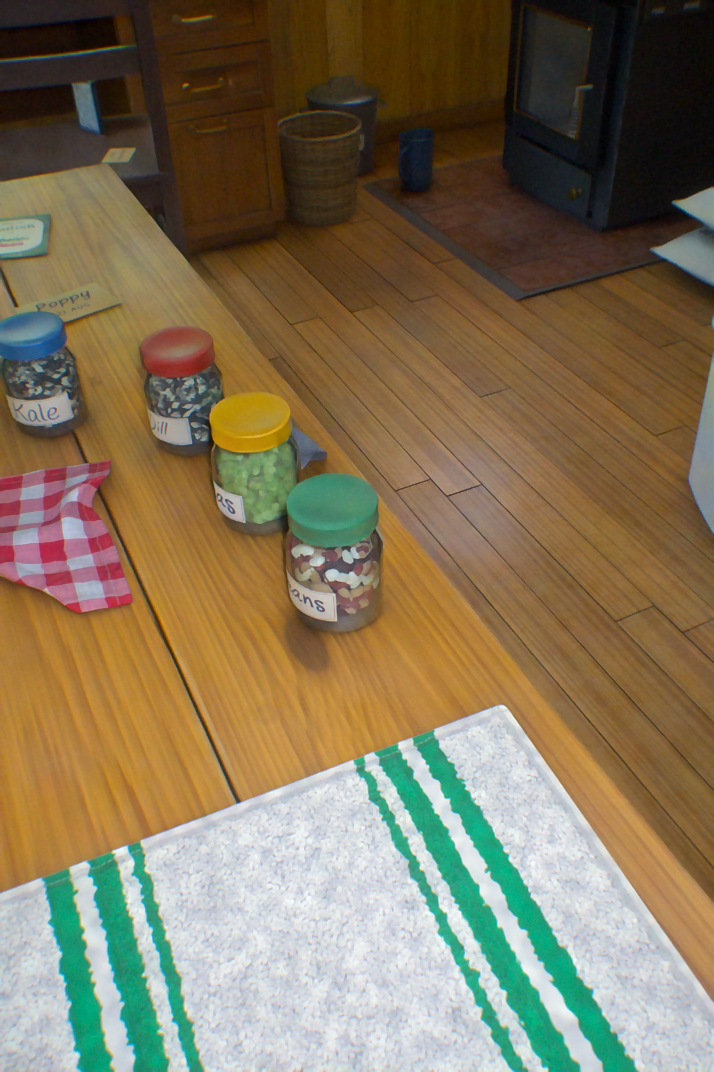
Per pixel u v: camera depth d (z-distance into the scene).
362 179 3.182
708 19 2.461
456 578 1.684
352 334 2.371
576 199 2.776
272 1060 0.395
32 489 0.702
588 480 1.891
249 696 0.549
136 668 0.568
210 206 2.656
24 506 0.685
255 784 0.503
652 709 1.451
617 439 1.995
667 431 2.013
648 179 2.687
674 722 1.431
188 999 0.414
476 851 0.465
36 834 0.483
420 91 3.400
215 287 2.592
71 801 0.498
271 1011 0.410
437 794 0.490
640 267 2.613
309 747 0.520
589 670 1.513
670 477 1.891
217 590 0.617
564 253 2.676
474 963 0.423
